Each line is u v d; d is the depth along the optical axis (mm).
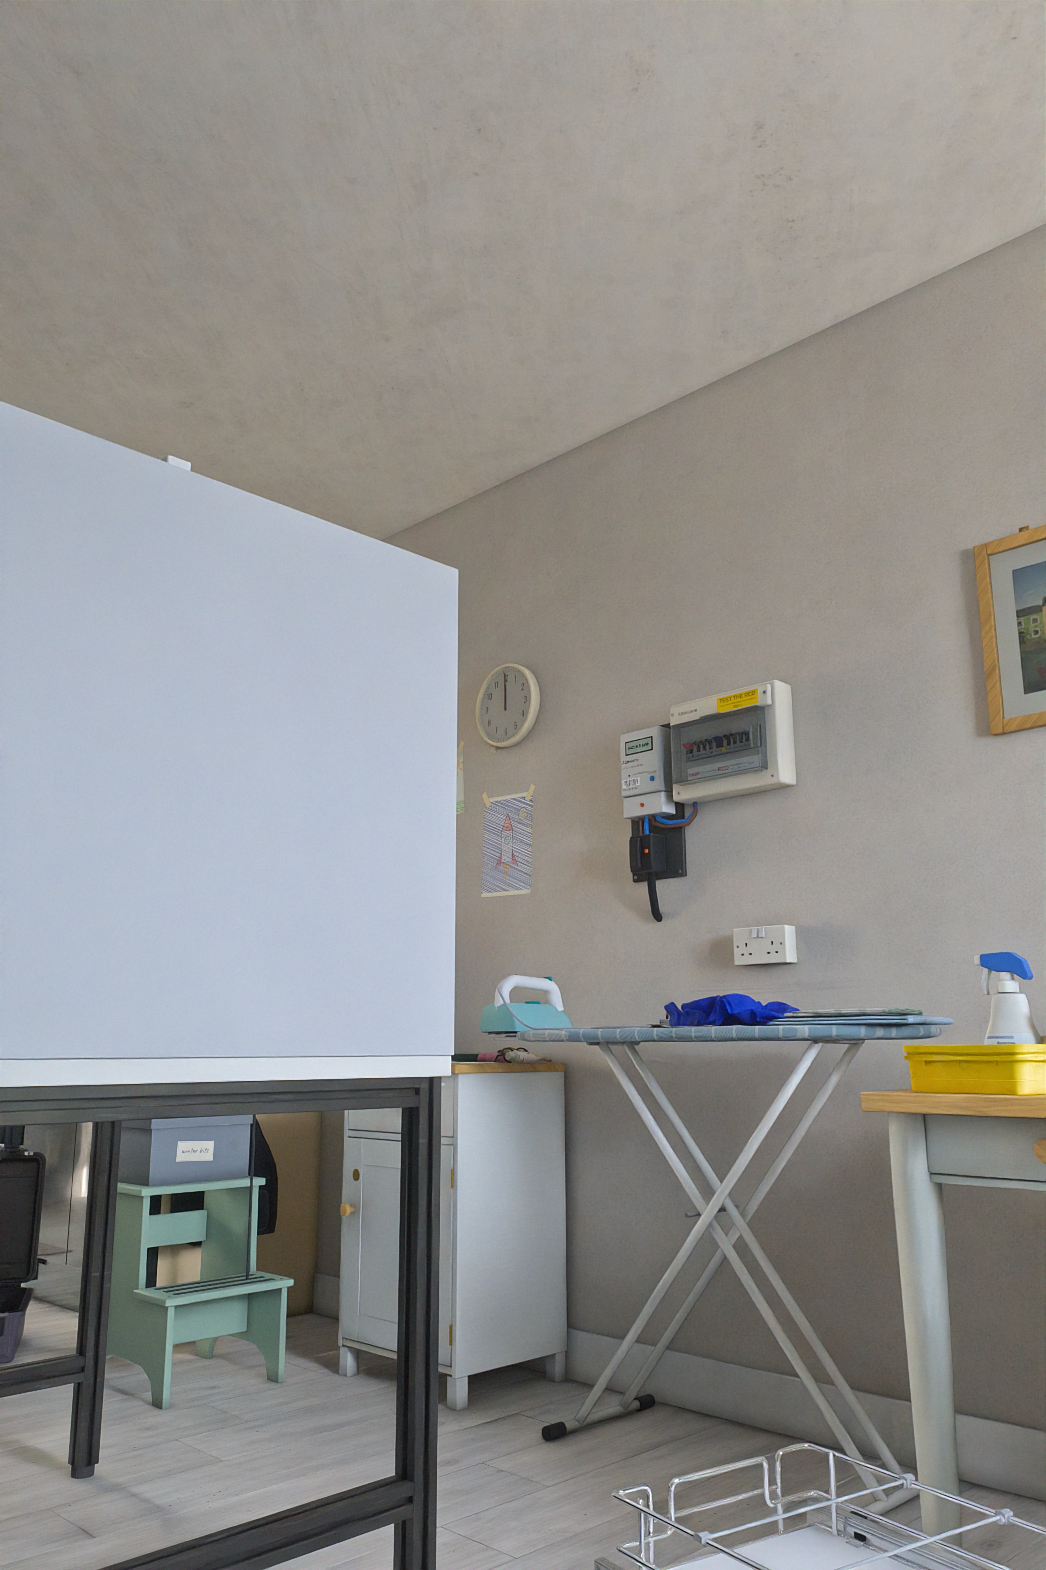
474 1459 2446
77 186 2482
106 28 2098
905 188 2497
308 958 1682
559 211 2561
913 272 2767
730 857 2941
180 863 1565
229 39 2122
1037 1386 2256
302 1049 1652
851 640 2791
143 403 3315
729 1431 2619
